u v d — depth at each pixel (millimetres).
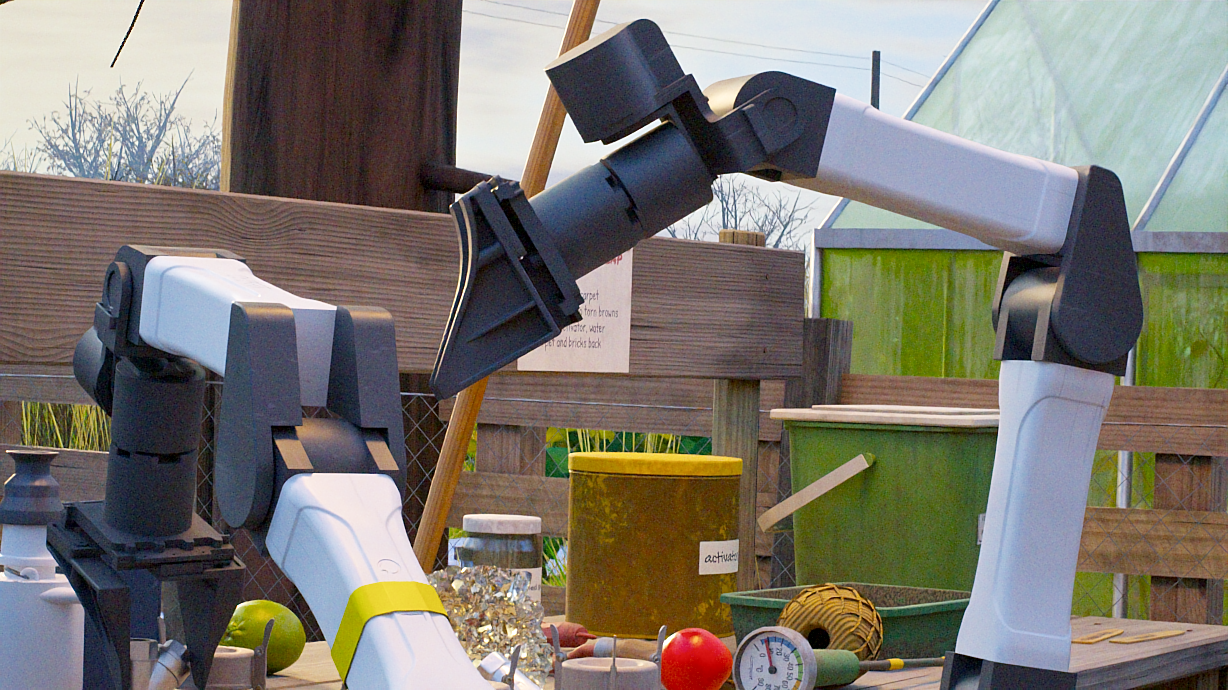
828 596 2221
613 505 2610
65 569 1832
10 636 1906
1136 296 1808
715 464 2620
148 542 1794
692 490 2608
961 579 2759
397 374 1594
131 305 1760
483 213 1679
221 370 1647
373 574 1484
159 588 2067
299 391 1562
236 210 2324
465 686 1429
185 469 1802
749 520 3120
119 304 1757
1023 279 1852
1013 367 1836
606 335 2814
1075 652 2590
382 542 1507
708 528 2617
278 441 1548
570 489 2666
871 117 1759
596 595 2618
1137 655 2592
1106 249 1800
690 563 2607
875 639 2233
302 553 1525
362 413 1577
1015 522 1805
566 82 1703
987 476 2798
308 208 2405
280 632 2195
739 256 3042
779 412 2801
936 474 2741
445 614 1486
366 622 1459
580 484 2640
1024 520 1804
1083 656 2555
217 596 1813
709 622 2620
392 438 1582
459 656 1451
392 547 1507
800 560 2812
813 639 2295
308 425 1570
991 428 2781
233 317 1575
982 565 1828
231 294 1646
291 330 1570
